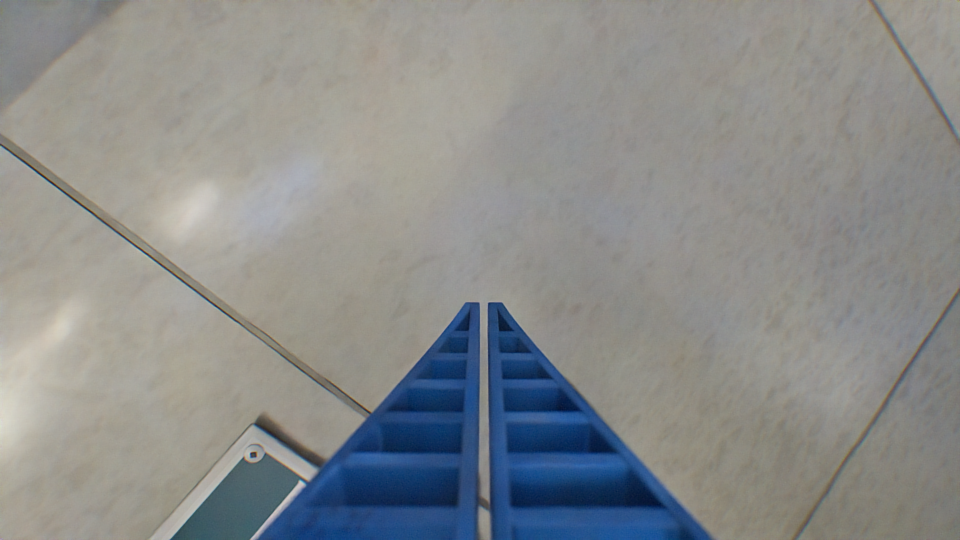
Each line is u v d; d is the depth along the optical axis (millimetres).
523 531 63
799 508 239
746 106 214
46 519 150
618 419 206
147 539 156
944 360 262
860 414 247
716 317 217
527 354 104
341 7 165
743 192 217
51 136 144
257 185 161
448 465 72
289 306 166
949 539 273
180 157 154
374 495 75
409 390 93
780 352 229
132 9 148
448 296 182
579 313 198
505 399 93
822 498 243
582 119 192
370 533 63
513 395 93
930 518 267
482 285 185
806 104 224
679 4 201
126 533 157
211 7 154
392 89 171
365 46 168
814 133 226
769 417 230
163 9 150
